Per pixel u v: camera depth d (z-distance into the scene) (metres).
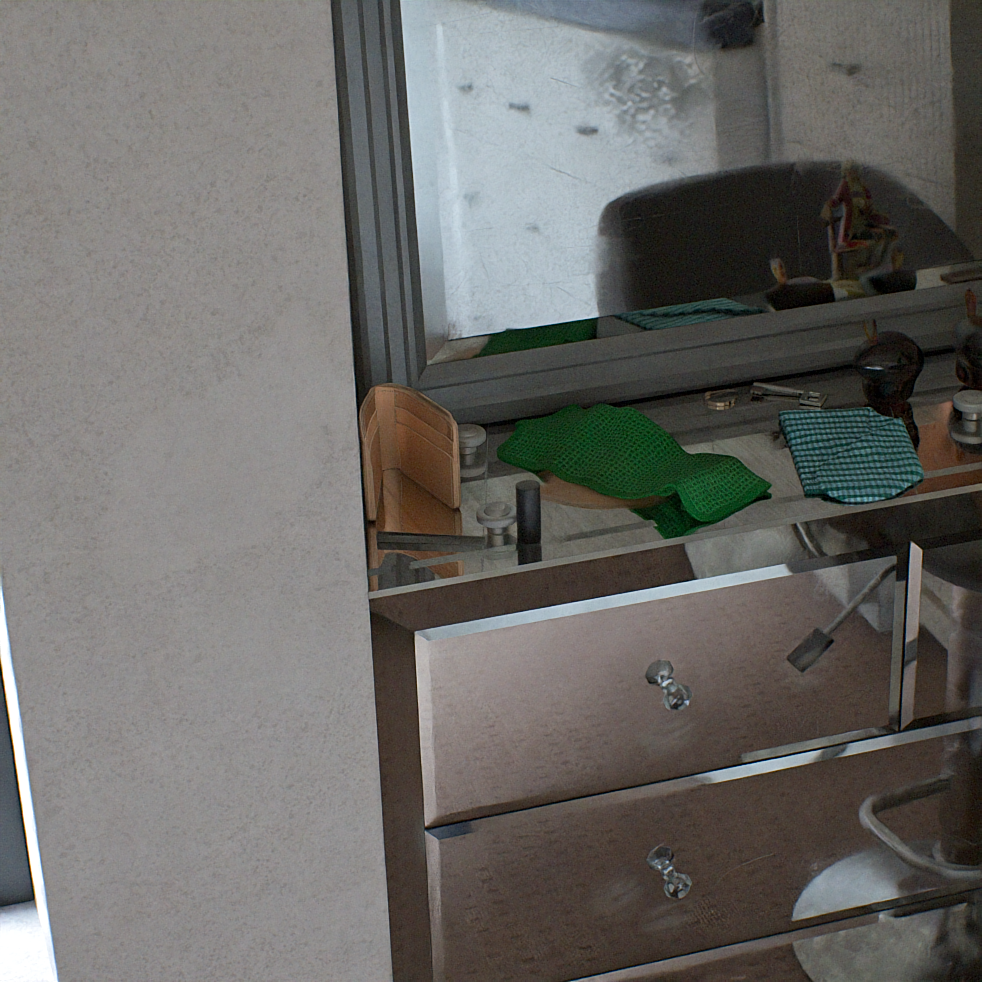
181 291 1.570
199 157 1.535
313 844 1.790
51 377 1.569
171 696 1.699
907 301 2.331
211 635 1.687
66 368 1.569
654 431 2.160
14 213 1.514
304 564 1.685
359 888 1.820
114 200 1.530
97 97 1.498
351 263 2.160
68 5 1.468
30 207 1.515
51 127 1.497
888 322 2.330
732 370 2.290
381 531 2.041
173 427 1.610
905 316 2.334
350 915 1.828
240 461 1.636
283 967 1.830
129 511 1.627
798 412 2.221
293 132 1.546
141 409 1.597
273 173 1.554
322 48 1.528
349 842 1.799
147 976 1.796
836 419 2.206
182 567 1.657
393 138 2.117
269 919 1.807
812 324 2.303
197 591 1.669
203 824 1.753
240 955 1.813
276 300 1.593
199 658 1.692
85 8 1.472
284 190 1.562
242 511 1.653
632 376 2.265
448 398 2.219
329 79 1.538
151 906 1.770
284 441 1.639
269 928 1.811
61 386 1.573
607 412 2.191
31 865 1.878
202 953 1.802
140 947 1.783
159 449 1.614
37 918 1.896
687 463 2.130
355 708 1.749
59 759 1.693
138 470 1.616
